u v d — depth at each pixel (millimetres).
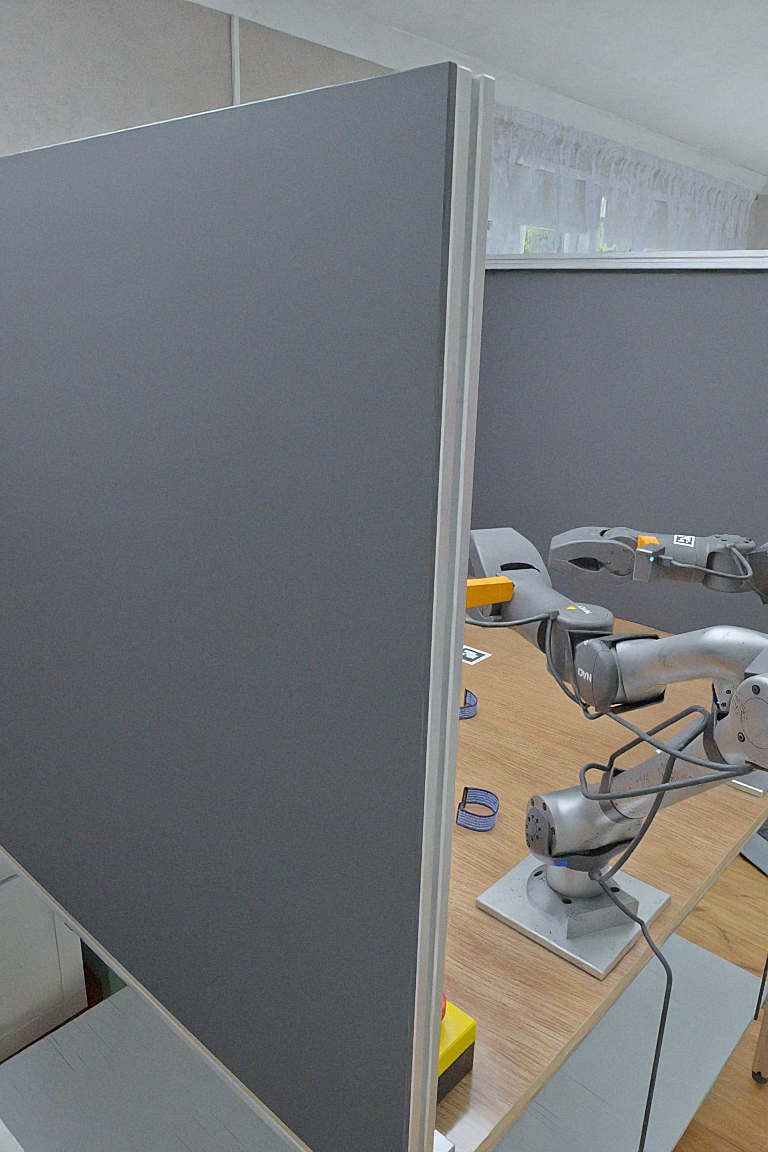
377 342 431
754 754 597
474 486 1987
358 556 474
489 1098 700
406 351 420
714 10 2089
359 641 489
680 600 1694
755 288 1474
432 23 2260
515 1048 749
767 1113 1683
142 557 636
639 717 1366
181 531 592
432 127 382
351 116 412
